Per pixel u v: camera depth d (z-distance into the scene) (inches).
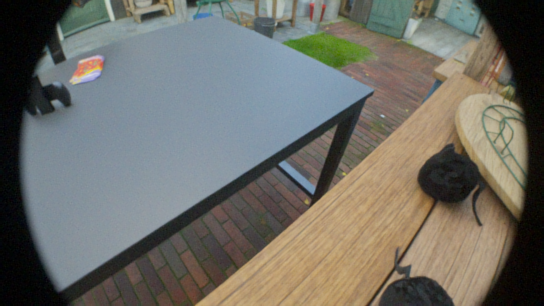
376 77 92.94
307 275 8.99
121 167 15.75
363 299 8.41
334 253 9.65
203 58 27.77
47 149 16.48
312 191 42.57
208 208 16.23
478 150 12.33
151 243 13.92
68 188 14.21
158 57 27.77
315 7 114.08
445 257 9.55
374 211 11.13
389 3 120.26
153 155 16.68
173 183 15.11
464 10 160.54
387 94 84.10
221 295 8.32
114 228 12.67
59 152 16.34
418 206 11.41
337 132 29.62
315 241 9.98
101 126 18.60
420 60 110.85
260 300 8.29
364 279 8.93
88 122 18.90
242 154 17.20
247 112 20.72
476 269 9.08
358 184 12.21
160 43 30.91
